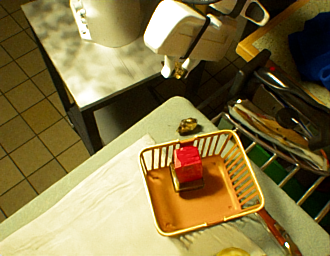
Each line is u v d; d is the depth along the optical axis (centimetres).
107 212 54.5
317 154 58.3
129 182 57.1
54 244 51.7
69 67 82.0
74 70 81.7
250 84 58.5
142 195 56.3
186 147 51.3
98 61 83.5
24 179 144.7
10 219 53.0
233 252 51.7
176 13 46.8
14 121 156.7
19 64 171.4
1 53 173.6
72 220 53.5
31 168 147.1
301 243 54.8
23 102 161.6
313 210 112.1
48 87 166.5
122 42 85.4
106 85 80.5
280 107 60.6
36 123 157.1
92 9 78.1
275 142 60.3
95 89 79.7
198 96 171.0
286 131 58.7
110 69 82.7
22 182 144.0
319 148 56.4
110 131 122.9
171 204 55.3
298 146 58.7
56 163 149.0
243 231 54.9
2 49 174.8
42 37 85.6
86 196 55.4
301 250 54.3
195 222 54.1
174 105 64.8
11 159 148.2
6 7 188.0
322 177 61.3
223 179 58.2
